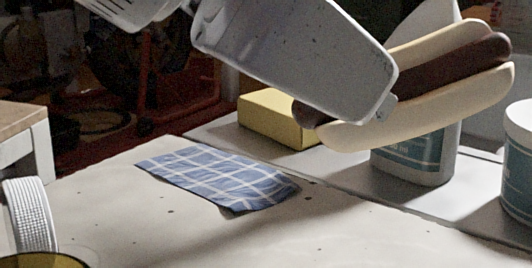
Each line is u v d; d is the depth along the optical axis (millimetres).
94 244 517
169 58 2869
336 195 604
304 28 279
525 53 1177
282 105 778
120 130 2593
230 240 527
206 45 320
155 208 575
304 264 496
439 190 661
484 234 584
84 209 571
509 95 1199
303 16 278
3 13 2146
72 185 614
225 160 671
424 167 656
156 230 539
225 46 299
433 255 511
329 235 537
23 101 2288
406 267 495
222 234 535
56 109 2811
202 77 3047
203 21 365
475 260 505
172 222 552
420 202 636
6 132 768
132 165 658
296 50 280
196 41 359
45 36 2221
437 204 633
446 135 645
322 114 393
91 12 2362
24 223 426
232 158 676
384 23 3648
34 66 2171
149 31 2398
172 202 586
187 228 543
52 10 2262
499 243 577
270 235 535
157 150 695
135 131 2588
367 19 3706
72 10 2387
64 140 2346
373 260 503
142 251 509
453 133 653
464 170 708
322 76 286
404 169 673
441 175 662
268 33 281
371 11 3675
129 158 674
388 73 296
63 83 2422
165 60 2851
